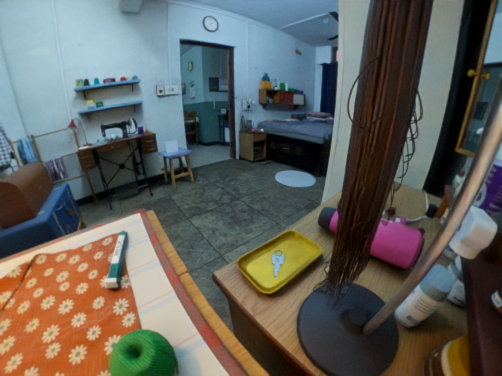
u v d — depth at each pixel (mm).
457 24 292
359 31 561
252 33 2525
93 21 1181
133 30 1505
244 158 3277
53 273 165
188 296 177
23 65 924
